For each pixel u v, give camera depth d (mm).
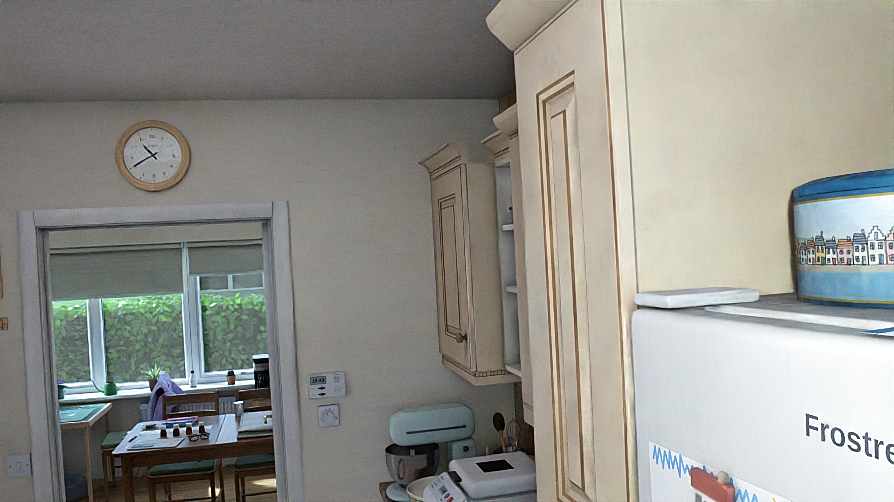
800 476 431
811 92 775
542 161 917
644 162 722
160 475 4419
